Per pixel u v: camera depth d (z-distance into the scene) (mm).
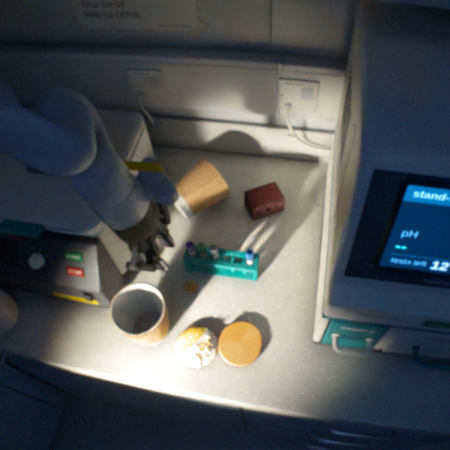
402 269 566
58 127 415
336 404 730
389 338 702
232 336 804
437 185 455
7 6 818
